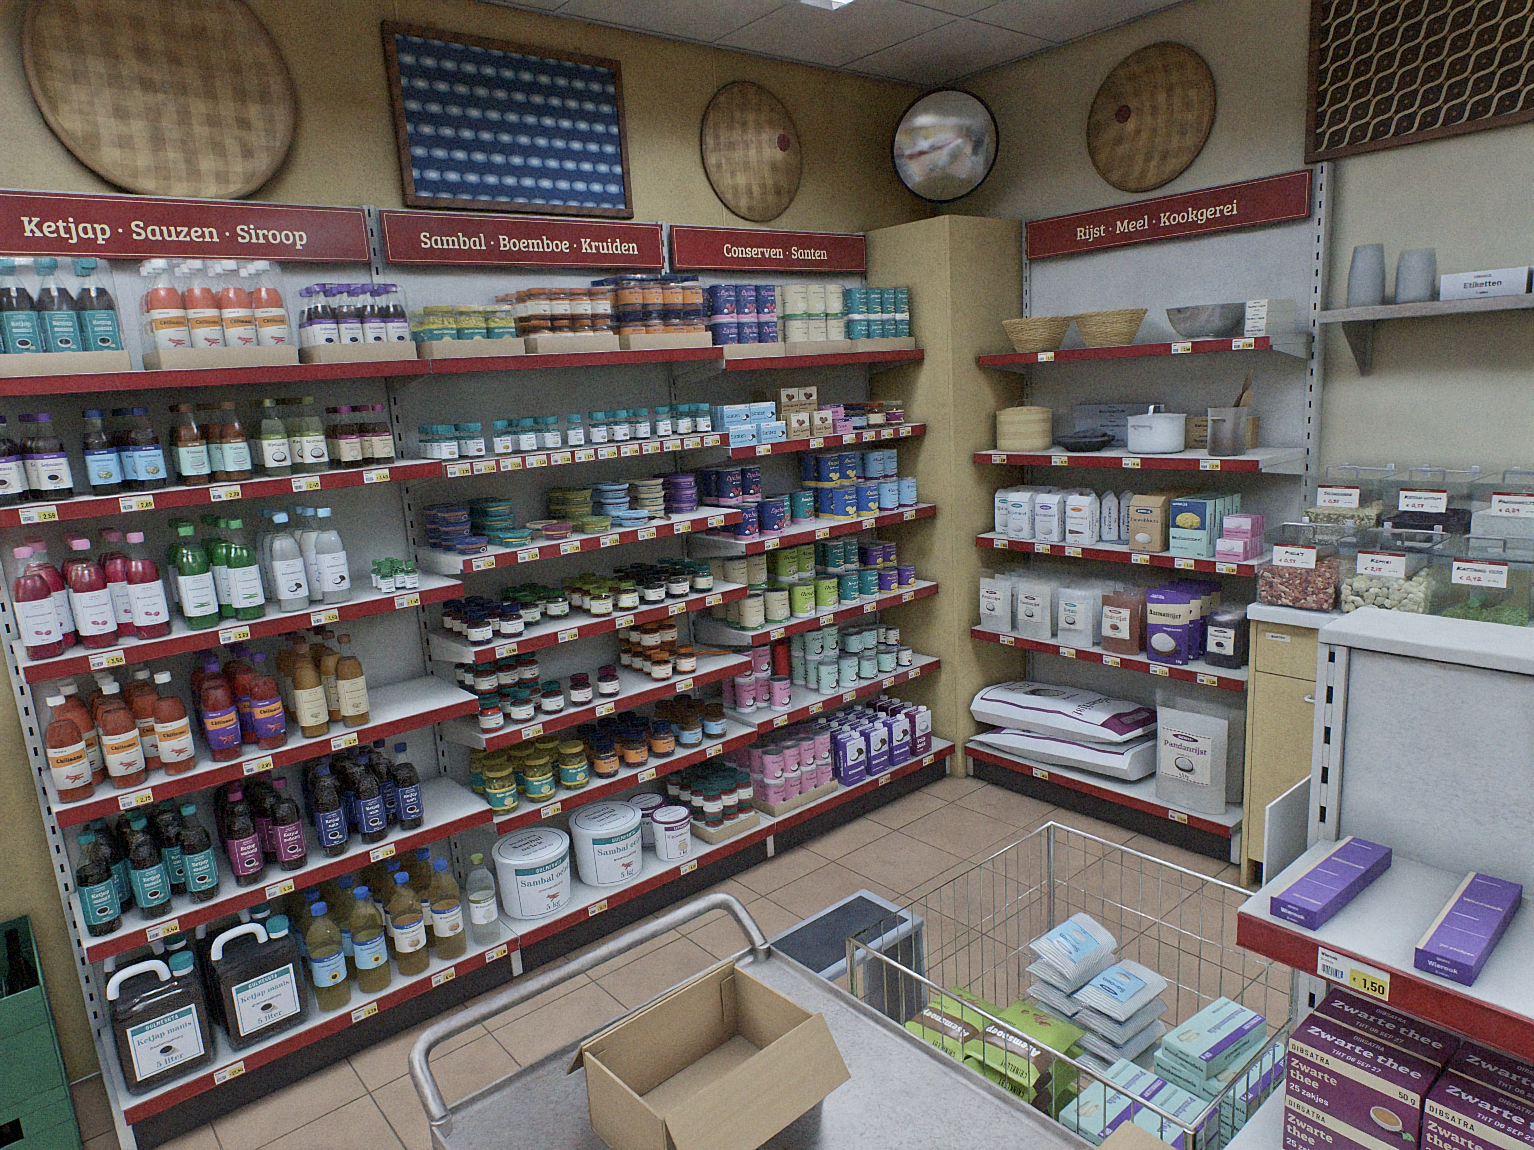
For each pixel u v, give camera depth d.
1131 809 3.400
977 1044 1.514
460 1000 2.693
